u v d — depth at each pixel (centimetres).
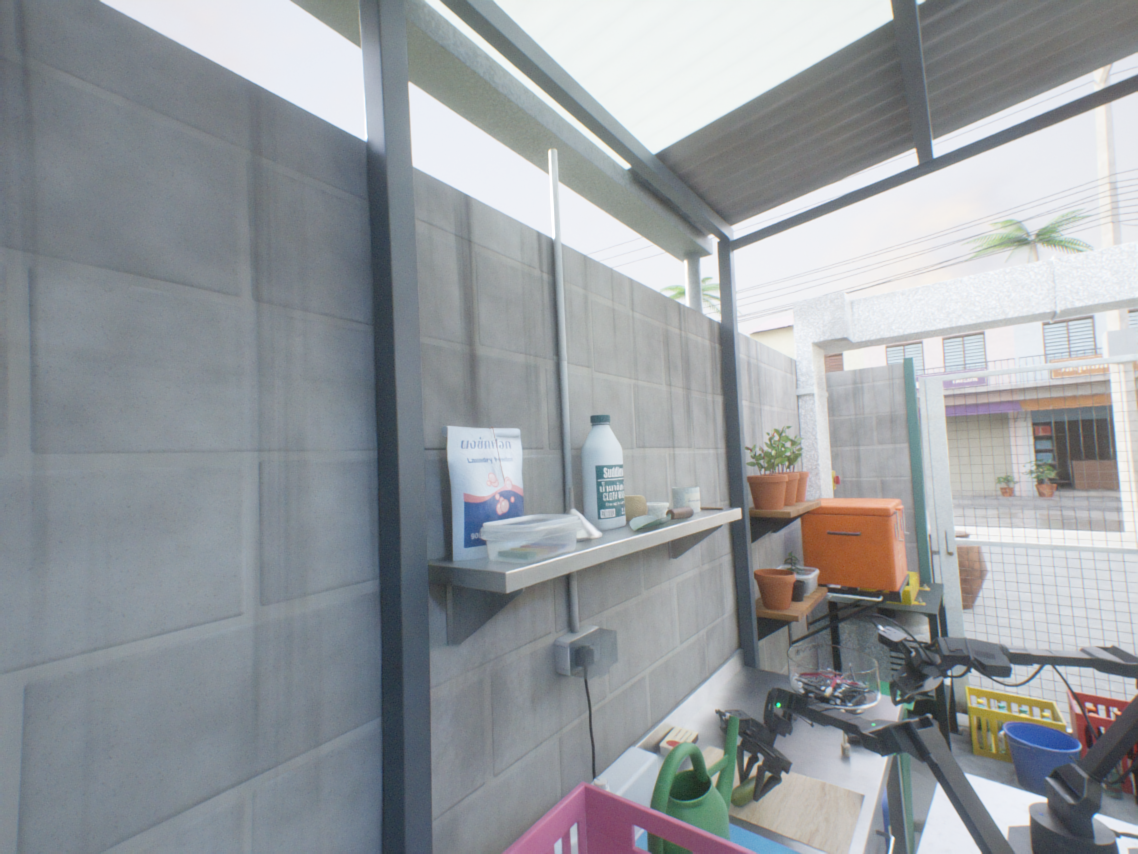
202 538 64.8
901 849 165.5
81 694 56.1
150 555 60.9
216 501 66.1
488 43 107.7
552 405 120.2
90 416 57.7
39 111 56.6
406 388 81.8
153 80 64.4
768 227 196.9
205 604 64.7
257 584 69.2
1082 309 252.8
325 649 75.7
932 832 123.3
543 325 119.4
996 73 145.9
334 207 81.0
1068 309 251.3
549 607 115.1
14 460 53.3
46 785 54.1
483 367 103.6
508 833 101.8
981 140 161.4
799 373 297.3
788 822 115.3
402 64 85.5
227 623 66.4
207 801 64.2
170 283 64.0
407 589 79.8
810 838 110.6
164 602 61.7
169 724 61.6
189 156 66.5
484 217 106.5
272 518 71.1
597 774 125.4
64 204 57.4
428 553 90.5
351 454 80.4
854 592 238.2
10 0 55.8
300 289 76.0
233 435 68.0
